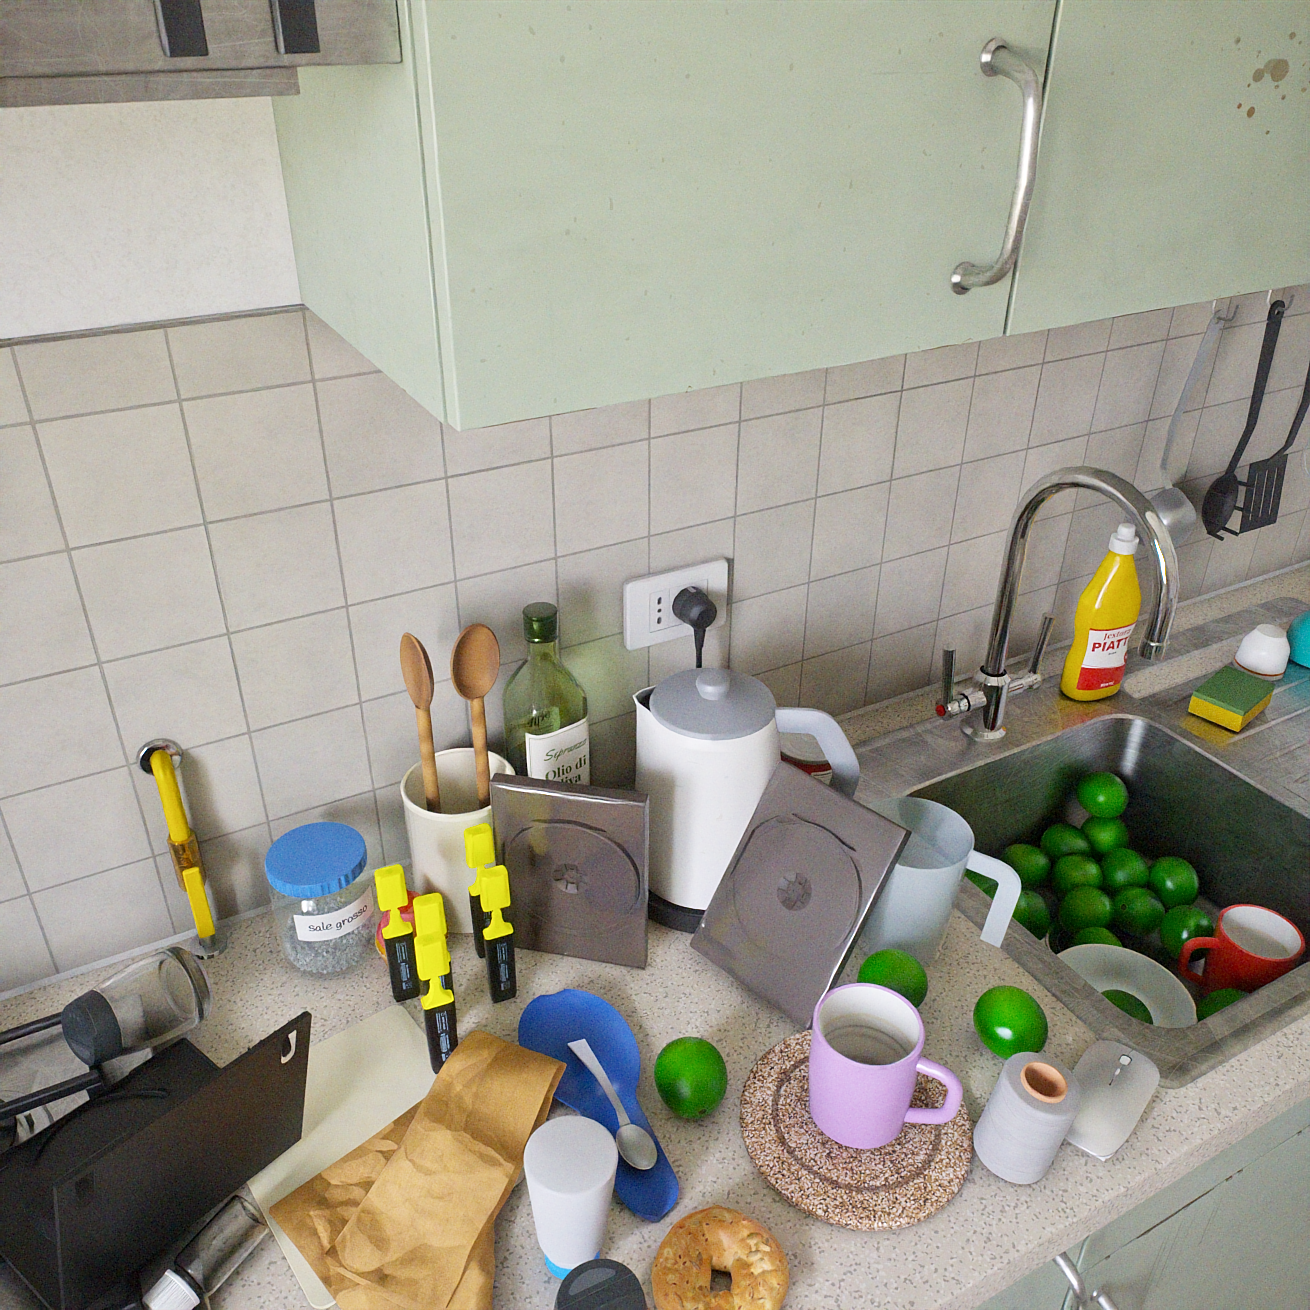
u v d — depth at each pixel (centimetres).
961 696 131.7
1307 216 89.0
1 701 89.5
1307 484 165.7
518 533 105.4
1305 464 156.3
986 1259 81.0
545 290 61.5
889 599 133.7
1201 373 142.7
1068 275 79.5
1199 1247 112.2
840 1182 84.9
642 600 114.7
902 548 130.9
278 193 83.6
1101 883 133.3
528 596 109.0
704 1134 89.5
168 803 97.3
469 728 112.7
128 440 85.4
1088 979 121.8
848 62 64.1
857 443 120.4
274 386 88.8
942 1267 80.5
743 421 112.0
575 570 110.3
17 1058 94.8
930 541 132.6
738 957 101.9
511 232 59.1
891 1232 82.7
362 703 105.5
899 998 87.7
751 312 68.4
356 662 103.2
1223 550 162.9
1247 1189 111.2
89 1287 73.9
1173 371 139.9
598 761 123.0
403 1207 83.0
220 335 85.2
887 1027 89.9
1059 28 69.9
